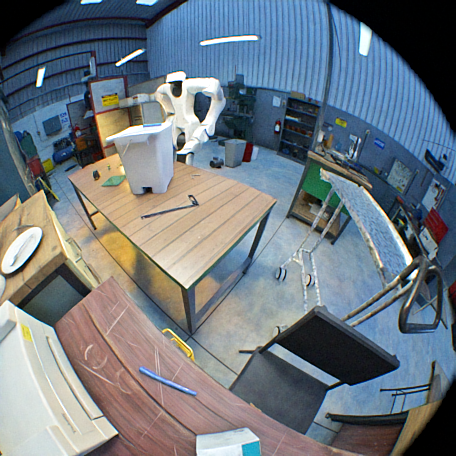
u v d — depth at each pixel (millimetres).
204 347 1010
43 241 386
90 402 243
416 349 552
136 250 1550
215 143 4142
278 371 510
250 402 444
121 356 348
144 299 1232
